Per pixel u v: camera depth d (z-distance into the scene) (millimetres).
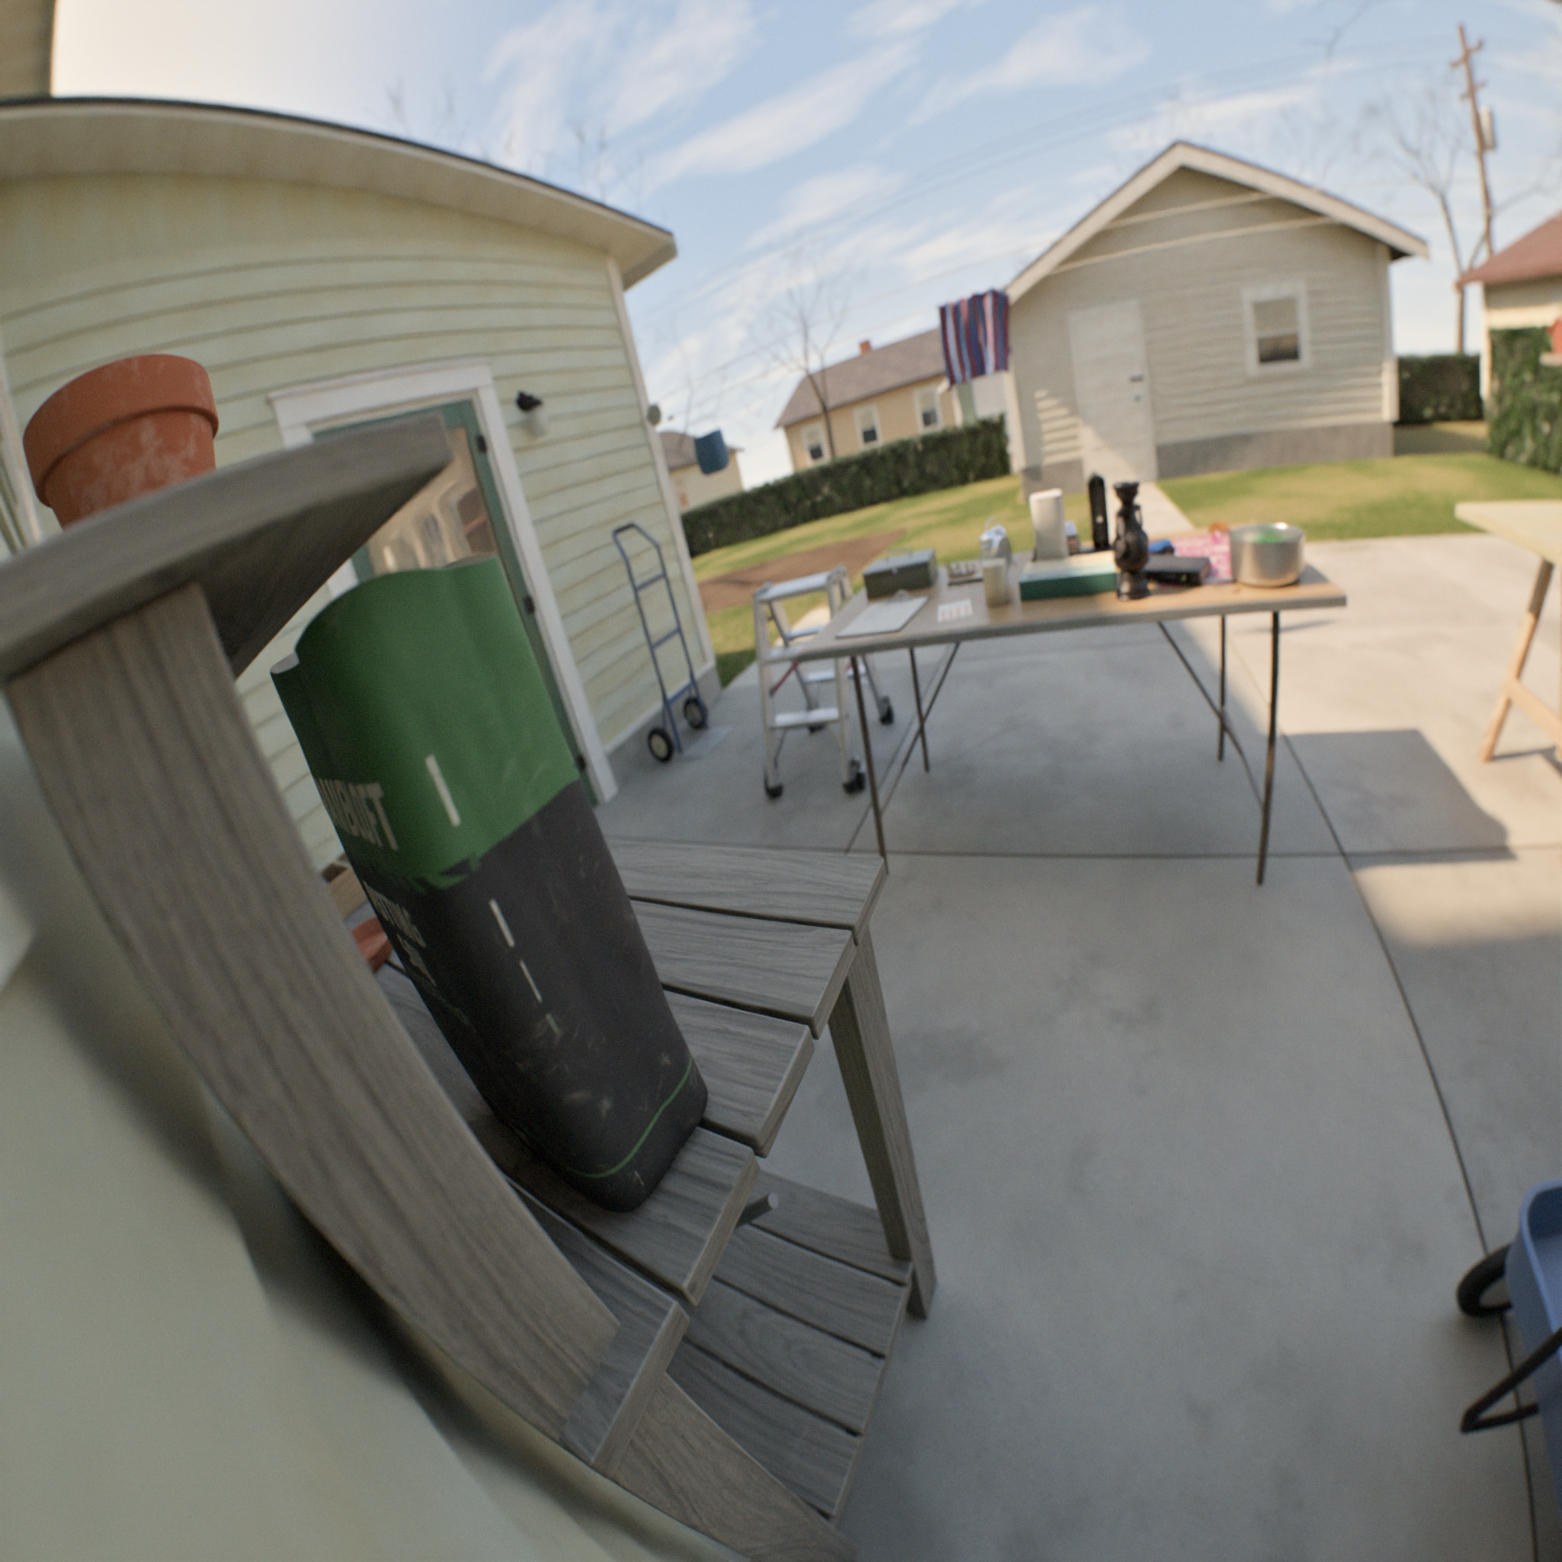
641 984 346
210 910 137
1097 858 1729
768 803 2707
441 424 190
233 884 145
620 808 3168
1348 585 2714
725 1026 468
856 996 598
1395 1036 891
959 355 2578
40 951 114
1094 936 1486
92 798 106
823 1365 702
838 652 1662
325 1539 58
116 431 160
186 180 1198
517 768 274
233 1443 59
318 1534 58
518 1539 136
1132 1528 522
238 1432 63
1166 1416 622
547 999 286
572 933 301
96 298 1013
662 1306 289
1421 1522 320
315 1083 163
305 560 208
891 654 3944
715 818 2740
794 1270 834
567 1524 203
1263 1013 1097
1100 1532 535
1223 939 1305
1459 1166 638
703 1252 315
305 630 209
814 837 2352
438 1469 142
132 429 166
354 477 162
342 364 1895
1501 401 3842
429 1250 193
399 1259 181
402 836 242
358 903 898
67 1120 78
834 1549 533
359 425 2005
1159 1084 1084
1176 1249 816
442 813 243
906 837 2160
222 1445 56
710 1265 320
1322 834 1424
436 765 241
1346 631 2306
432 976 310
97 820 107
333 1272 234
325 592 1916
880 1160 703
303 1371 123
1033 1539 560
